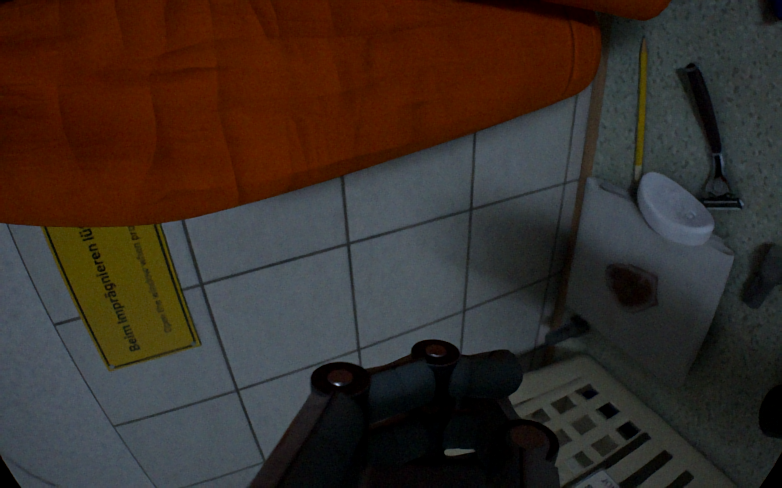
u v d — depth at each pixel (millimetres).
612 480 441
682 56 396
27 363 363
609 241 527
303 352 510
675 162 439
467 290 586
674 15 389
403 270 521
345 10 258
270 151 264
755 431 387
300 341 501
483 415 126
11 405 369
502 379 118
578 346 654
